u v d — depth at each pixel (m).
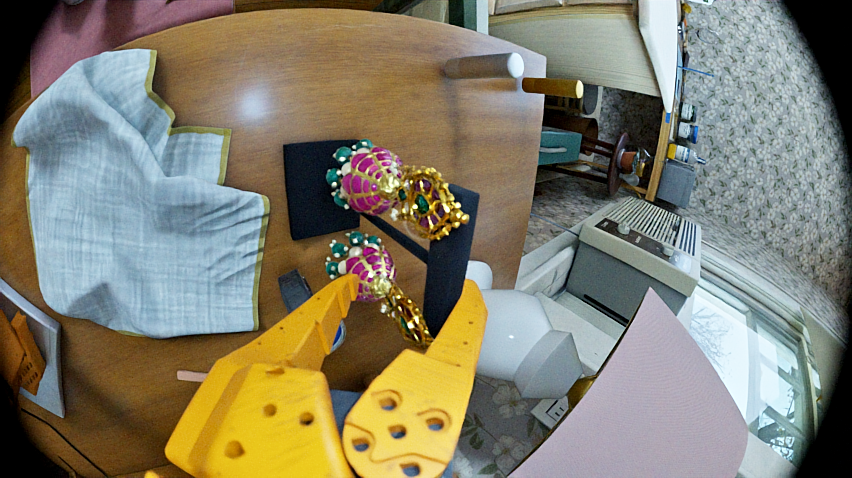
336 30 0.141
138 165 0.086
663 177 1.026
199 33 0.092
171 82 0.096
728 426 0.079
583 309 0.636
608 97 1.499
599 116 1.618
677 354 0.124
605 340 0.442
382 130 0.198
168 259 0.135
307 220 0.185
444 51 0.195
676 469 0.082
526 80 0.246
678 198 0.984
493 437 0.327
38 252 0.053
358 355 0.290
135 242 0.115
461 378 0.053
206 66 0.106
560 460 0.124
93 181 0.078
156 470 0.154
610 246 0.553
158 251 0.128
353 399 0.053
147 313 0.119
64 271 0.067
